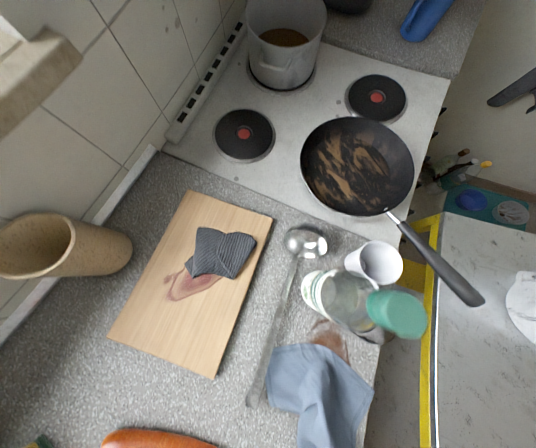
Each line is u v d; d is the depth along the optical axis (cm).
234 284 39.4
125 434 33.2
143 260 41.9
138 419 35.2
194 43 48.7
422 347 51.8
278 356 37.5
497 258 54.3
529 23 80.3
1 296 34.9
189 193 44.4
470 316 50.5
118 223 43.8
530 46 84.5
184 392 36.1
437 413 45.4
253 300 40.2
